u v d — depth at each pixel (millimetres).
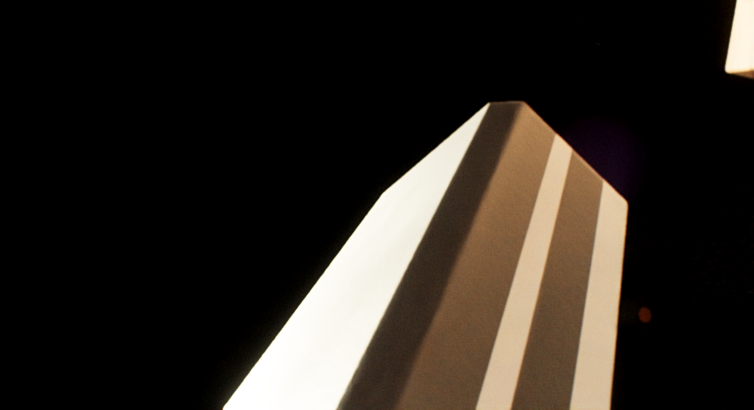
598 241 54
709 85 1231
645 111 1386
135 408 4913
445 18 2452
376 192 2989
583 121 1293
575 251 51
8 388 4911
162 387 5421
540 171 54
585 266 50
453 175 50
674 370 1220
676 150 1288
